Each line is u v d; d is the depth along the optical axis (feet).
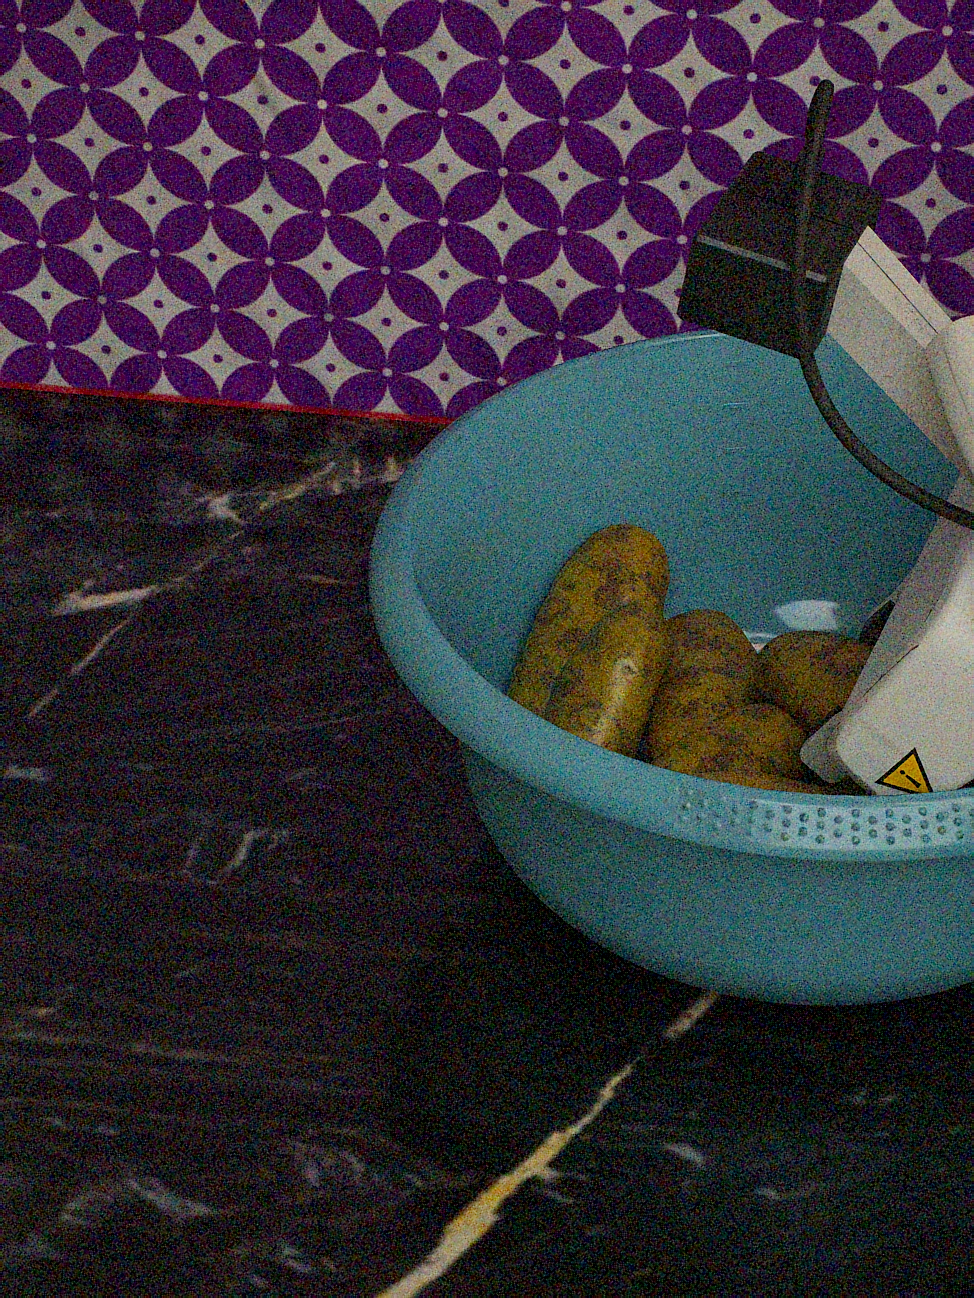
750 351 3.954
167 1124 3.414
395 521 3.596
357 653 4.132
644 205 4.341
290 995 3.585
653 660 3.695
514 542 3.867
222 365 4.605
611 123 4.275
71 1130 3.407
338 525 4.383
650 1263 3.247
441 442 3.728
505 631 3.885
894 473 3.162
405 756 3.951
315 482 4.474
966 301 4.350
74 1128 3.409
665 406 3.953
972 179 4.240
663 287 4.412
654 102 4.247
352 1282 3.226
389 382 4.577
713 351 3.947
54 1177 3.349
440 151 4.341
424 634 3.412
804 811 3.167
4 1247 3.266
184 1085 3.464
